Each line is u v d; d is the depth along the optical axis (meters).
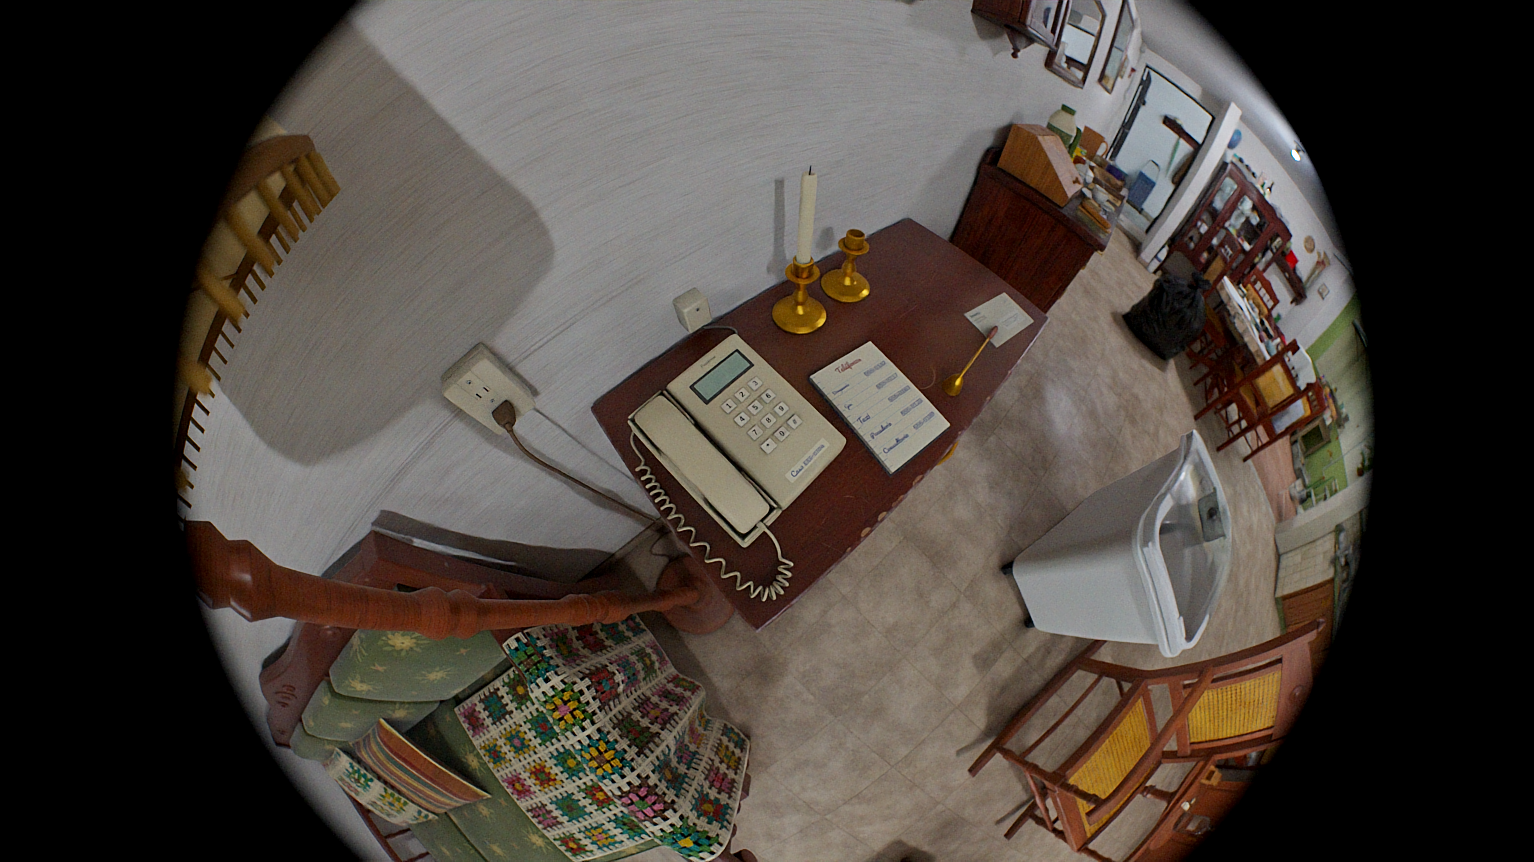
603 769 0.350
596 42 0.158
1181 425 1.308
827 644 0.992
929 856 0.558
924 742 0.818
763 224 0.496
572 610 0.345
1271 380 0.634
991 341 0.565
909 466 0.469
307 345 0.129
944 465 1.245
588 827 0.385
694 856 0.275
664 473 0.467
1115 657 0.843
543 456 0.526
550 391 0.448
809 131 0.394
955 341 0.565
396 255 0.175
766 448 0.422
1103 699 0.767
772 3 0.195
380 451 0.268
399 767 0.227
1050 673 0.872
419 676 0.332
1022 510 1.158
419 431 0.308
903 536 1.137
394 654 0.274
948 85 0.433
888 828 0.657
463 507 0.445
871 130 0.453
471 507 0.460
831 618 1.028
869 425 0.483
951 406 0.509
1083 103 0.832
